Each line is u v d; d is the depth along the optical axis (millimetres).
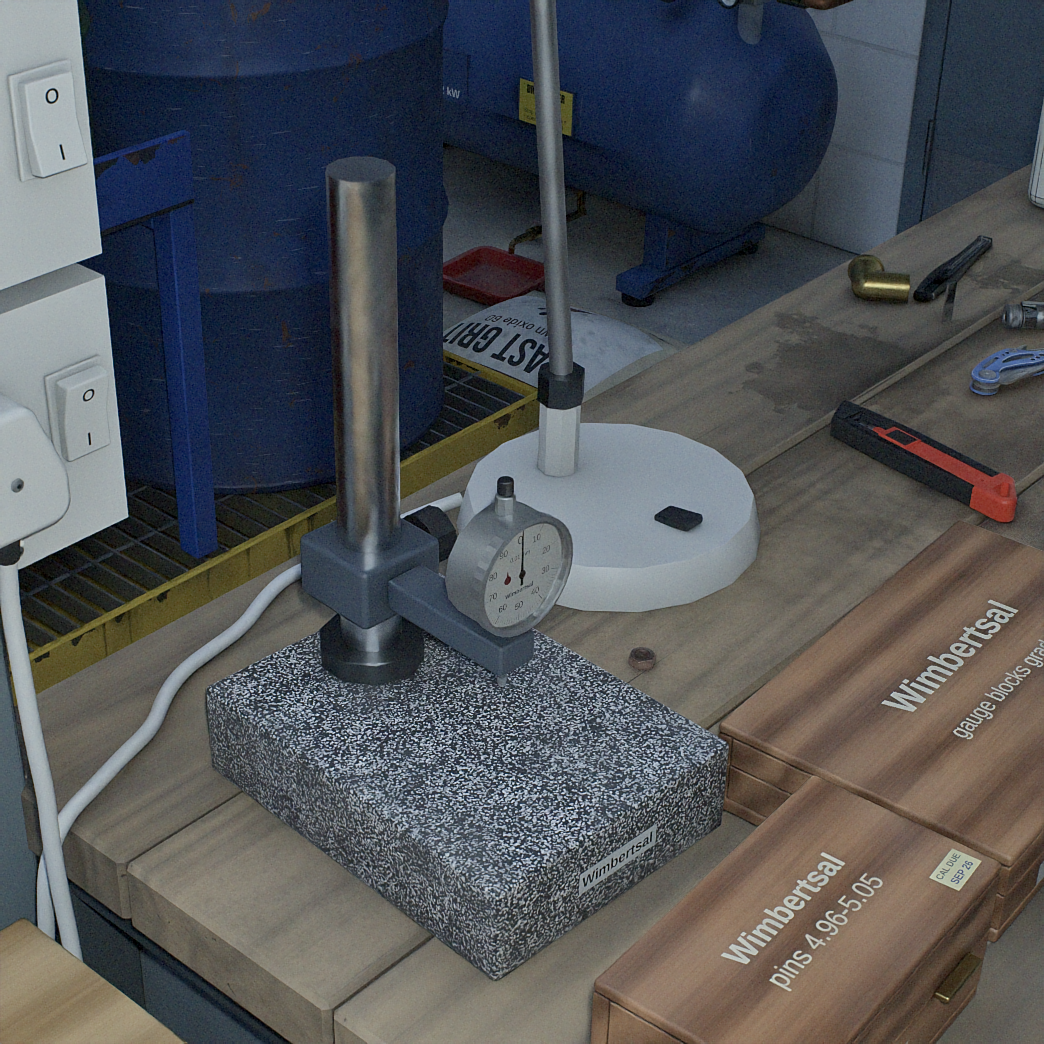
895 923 759
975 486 1166
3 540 766
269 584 1076
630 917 867
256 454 2586
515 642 857
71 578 2447
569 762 880
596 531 1097
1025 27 3274
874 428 1227
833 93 3359
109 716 983
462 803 854
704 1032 709
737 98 3202
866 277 1414
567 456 1143
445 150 4107
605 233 3749
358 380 853
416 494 1177
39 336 778
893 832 806
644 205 3405
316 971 834
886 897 772
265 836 908
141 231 2426
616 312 3448
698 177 3264
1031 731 907
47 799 849
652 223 3452
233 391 2532
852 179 3623
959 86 3399
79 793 917
